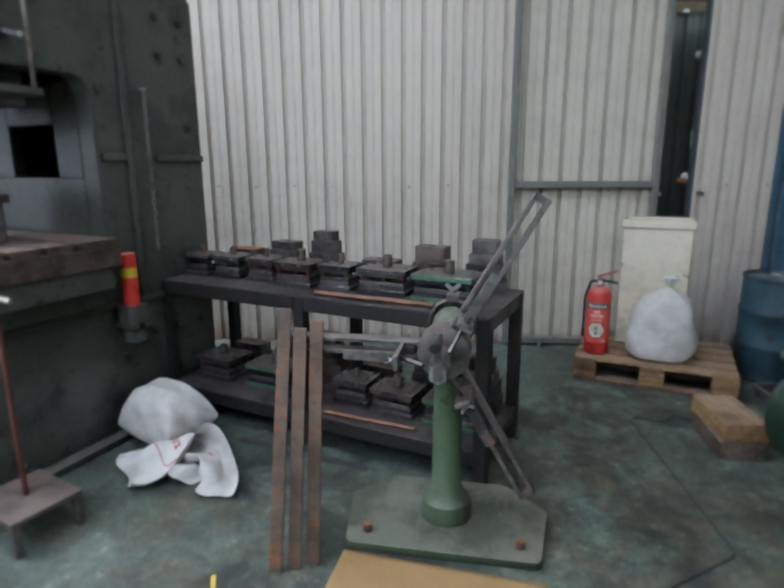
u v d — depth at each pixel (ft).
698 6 15.669
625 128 11.167
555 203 11.502
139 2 7.666
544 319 12.059
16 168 8.055
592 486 6.729
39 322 6.566
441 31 10.949
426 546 5.532
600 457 7.400
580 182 11.265
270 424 8.396
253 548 5.660
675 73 15.628
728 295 11.846
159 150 8.200
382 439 7.166
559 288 11.893
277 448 5.323
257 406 8.057
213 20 11.091
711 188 11.383
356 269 7.414
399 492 6.453
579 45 10.823
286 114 11.483
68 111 7.318
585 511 6.242
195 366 9.271
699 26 15.392
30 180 7.920
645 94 10.963
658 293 9.678
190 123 8.707
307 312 7.449
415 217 11.774
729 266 11.765
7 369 5.585
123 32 7.478
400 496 6.375
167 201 8.421
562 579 5.215
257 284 8.047
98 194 7.397
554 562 5.440
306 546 5.686
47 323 6.810
